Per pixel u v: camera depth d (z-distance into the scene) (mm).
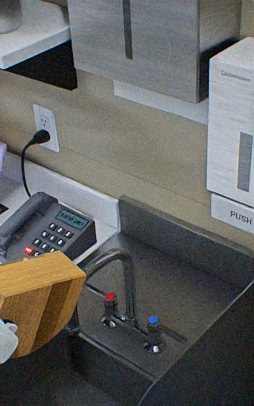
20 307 878
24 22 1244
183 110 1175
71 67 1375
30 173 1675
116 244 1493
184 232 1379
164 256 1448
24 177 1562
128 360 1206
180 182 1343
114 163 1458
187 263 1423
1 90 1616
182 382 929
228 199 1118
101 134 1439
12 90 1584
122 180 1469
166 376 879
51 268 934
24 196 1681
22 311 886
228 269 1342
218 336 975
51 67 1329
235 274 1336
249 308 1037
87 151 1503
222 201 1126
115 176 1479
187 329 1260
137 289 1363
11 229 1450
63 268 944
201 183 1304
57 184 1616
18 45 1144
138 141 1368
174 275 1393
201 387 995
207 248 1354
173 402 930
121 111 1358
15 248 1453
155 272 1404
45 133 1551
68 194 1605
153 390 862
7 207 1635
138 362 1198
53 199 1520
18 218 1463
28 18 1263
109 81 1338
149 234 1463
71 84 1394
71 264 960
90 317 1302
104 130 1425
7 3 1172
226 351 1025
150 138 1339
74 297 960
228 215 1133
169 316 1292
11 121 1654
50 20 1245
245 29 1061
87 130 1465
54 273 925
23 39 1168
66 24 1221
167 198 1395
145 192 1435
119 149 1423
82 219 1467
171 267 1415
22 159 1534
